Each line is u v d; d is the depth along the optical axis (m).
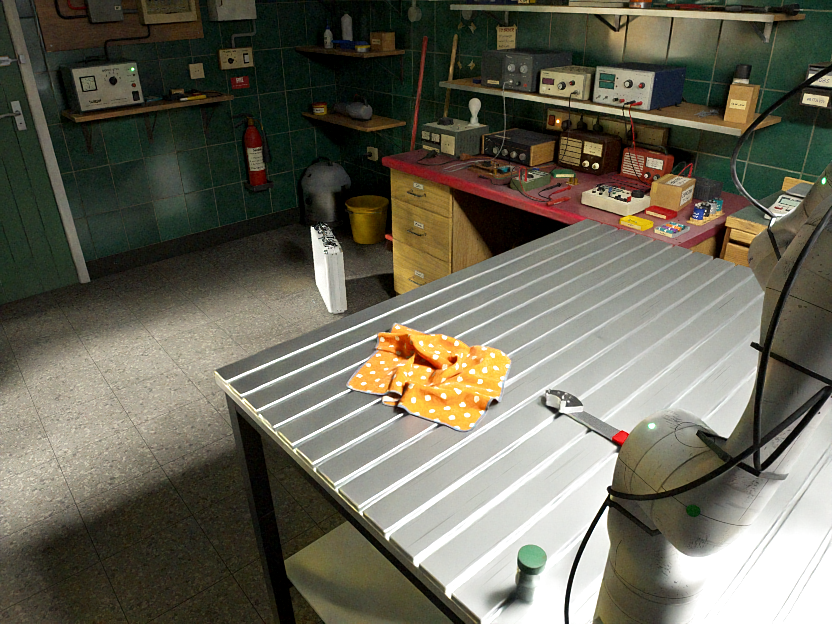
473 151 2.871
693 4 2.124
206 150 3.768
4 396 2.553
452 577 0.764
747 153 2.230
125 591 1.703
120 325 3.096
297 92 4.022
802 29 1.954
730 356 1.205
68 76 2.948
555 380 1.143
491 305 1.415
